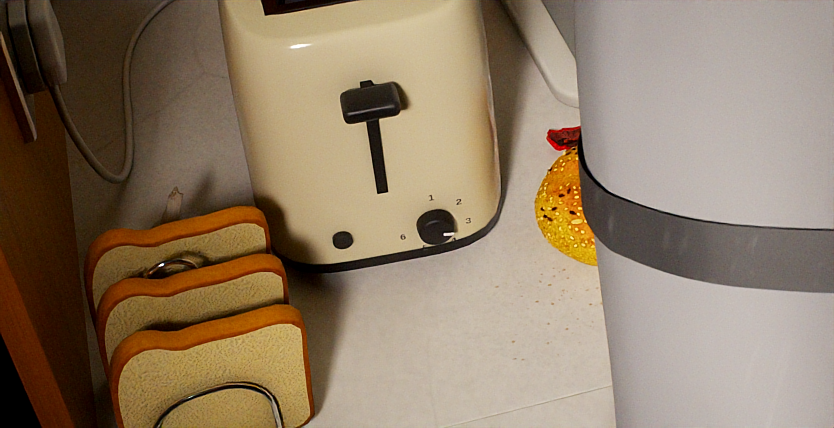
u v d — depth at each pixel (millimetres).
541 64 1145
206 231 929
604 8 296
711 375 302
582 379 961
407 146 967
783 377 294
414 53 925
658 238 299
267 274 908
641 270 308
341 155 964
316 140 954
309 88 929
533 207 1067
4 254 777
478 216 1026
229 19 942
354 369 984
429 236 1007
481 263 1036
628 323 319
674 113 288
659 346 311
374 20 921
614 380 343
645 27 288
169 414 897
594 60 304
